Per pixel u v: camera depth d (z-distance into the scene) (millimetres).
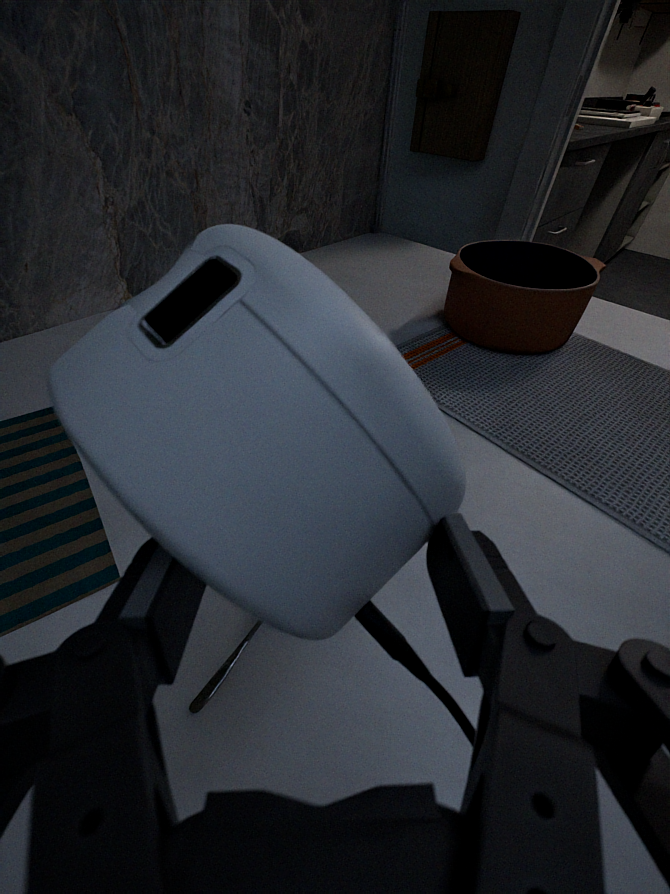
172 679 87
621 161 2303
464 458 508
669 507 459
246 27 682
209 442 76
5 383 582
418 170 1403
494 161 1234
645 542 427
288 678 319
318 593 90
